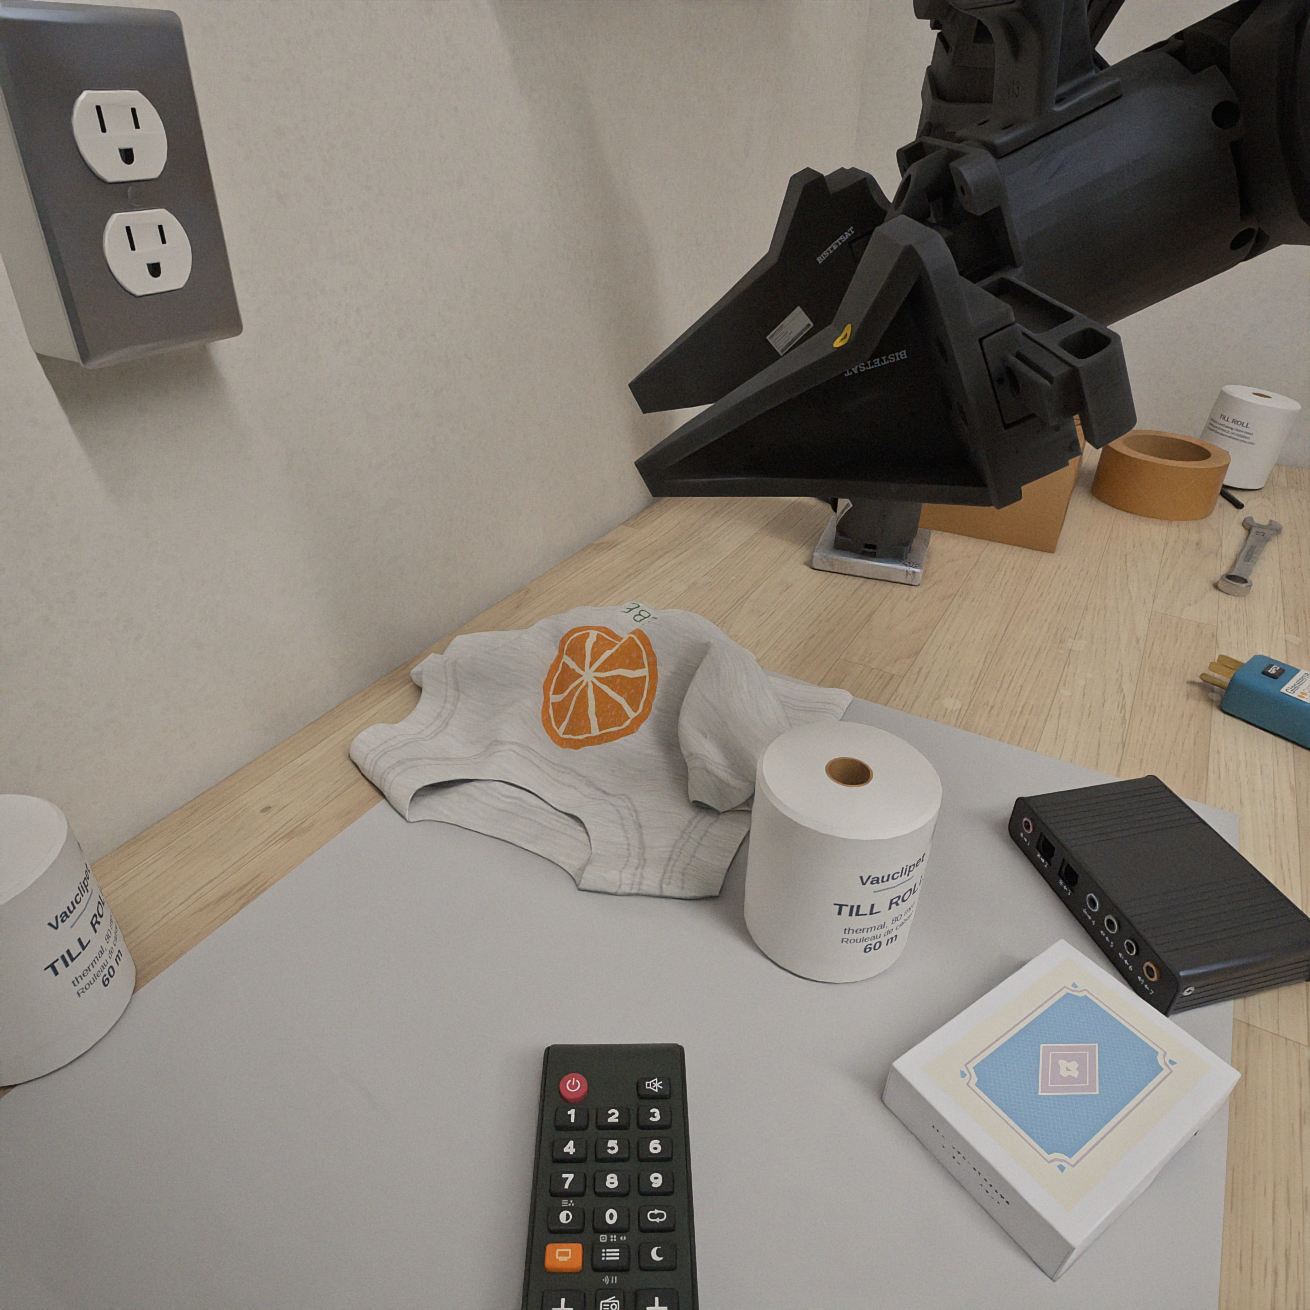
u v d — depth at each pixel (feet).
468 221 1.650
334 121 1.345
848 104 3.027
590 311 2.067
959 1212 0.888
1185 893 1.155
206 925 1.202
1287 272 2.703
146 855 1.314
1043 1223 0.818
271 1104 0.980
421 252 1.573
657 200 2.177
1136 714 1.651
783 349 0.881
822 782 1.066
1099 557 2.245
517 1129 0.962
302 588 1.554
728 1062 1.034
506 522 2.014
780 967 1.152
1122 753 1.549
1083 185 0.628
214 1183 0.903
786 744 1.130
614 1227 0.807
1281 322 2.770
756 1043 1.056
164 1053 1.031
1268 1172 0.919
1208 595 2.072
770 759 1.103
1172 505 2.440
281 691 1.577
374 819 1.386
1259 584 2.126
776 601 2.022
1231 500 2.579
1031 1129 0.890
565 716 1.533
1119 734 1.597
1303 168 0.580
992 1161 0.862
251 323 1.324
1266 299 2.763
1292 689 1.574
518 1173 0.920
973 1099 0.919
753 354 0.879
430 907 1.234
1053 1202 0.827
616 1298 0.755
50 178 0.926
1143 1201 0.894
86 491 1.179
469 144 1.597
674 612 1.651
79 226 0.966
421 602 1.838
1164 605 2.026
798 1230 0.873
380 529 1.679
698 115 2.229
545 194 1.815
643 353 2.322
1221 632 1.921
